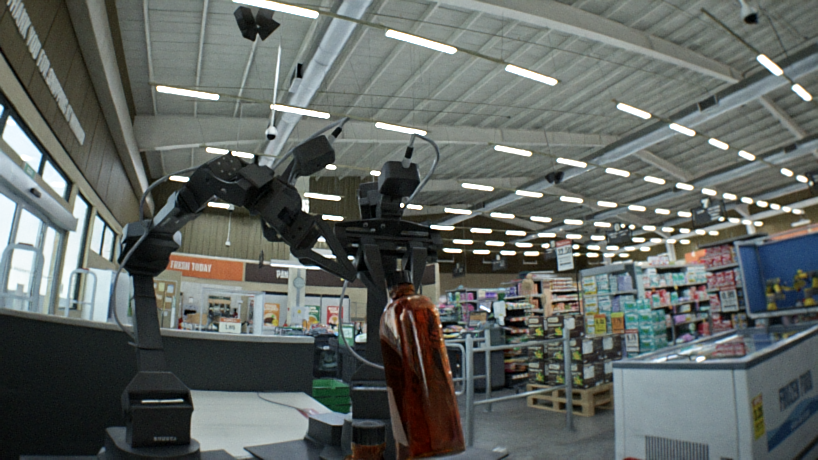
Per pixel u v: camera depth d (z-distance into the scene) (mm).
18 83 3609
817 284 3446
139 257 708
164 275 10521
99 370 1318
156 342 608
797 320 4840
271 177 503
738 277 5061
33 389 1207
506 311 6596
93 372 1308
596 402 3801
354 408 741
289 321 12438
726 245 5423
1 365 1192
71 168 5780
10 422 1134
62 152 5282
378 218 555
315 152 510
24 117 3912
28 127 4153
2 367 1191
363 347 5482
